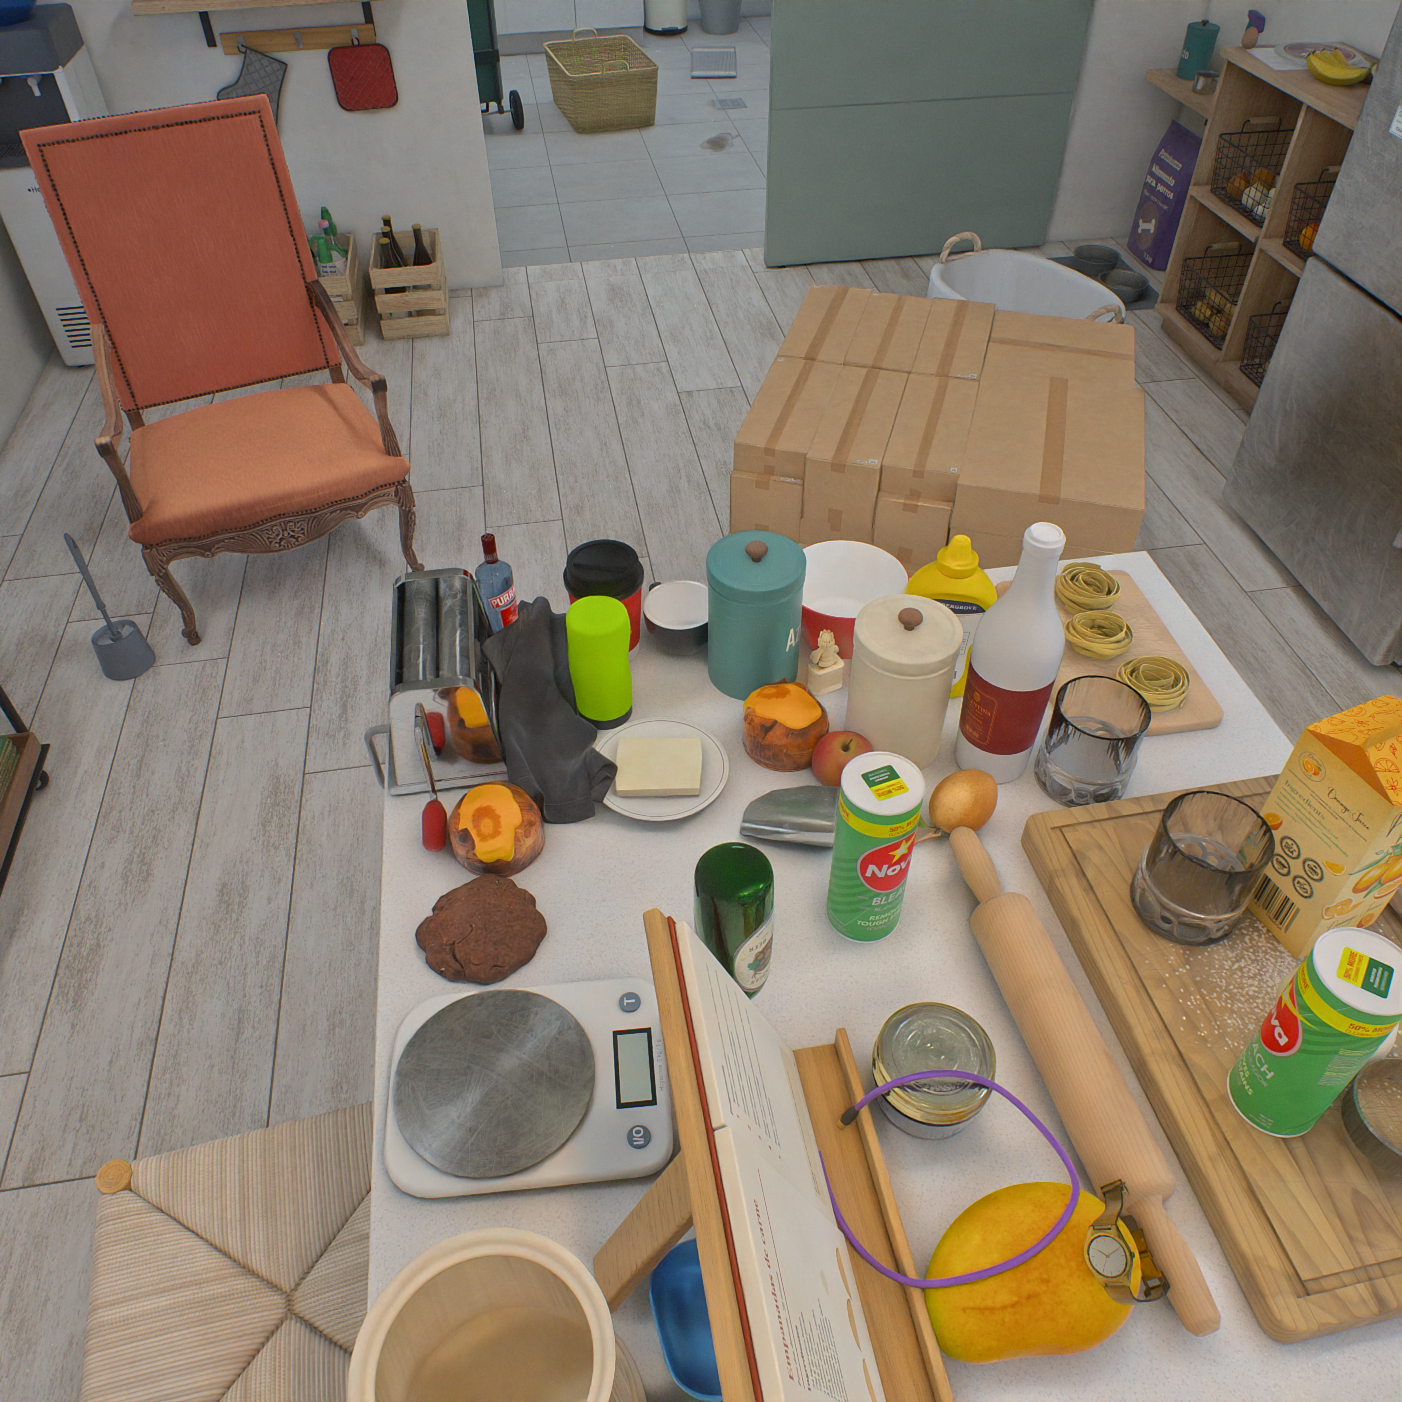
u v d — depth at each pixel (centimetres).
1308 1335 74.5
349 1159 110.0
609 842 107.3
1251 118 327.5
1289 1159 81.7
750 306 390.5
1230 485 292.7
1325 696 249.4
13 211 326.2
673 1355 74.3
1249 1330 76.3
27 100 316.9
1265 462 277.2
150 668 259.2
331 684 254.8
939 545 233.7
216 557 289.4
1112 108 397.4
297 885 214.7
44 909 211.0
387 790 112.2
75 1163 176.1
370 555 289.4
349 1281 102.2
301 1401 94.9
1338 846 85.7
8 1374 154.5
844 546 128.4
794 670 121.2
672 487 310.5
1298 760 87.0
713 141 512.6
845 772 89.8
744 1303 57.5
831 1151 84.4
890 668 103.3
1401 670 255.4
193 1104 183.1
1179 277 363.3
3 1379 154.1
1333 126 293.8
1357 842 83.9
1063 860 101.6
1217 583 278.5
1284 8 342.1
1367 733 83.2
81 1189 173.1
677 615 128.5
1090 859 101.6
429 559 287.9
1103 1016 93.6
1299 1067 76.9
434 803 106.7
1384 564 241.5
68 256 247.7
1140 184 418.9
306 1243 104.9
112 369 262.1
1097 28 377.7
